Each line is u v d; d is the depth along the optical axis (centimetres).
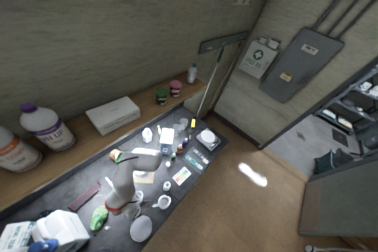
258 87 201.8
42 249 45.5
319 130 336.1
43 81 49.2
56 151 55.2
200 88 104.8
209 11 92.1
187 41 94.2
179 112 144.5
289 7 141.0
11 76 42.5
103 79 65.7
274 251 161.6
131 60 70.7
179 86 85.7
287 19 146.4
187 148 119.2
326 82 152.7
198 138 125.0
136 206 68.8
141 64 77.0
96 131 64.4
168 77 103.3
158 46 78.1
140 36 66.2
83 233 67.0
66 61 50.6
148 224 78.3
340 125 348.6
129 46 65.2
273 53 159.4
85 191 84.5
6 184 45.6
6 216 69.9
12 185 45.8
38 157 50.4
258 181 214.1
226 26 120.7
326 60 136.5
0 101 44.1
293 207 200.1
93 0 45.9
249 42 179.5
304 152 276.7
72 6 43.1
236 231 166.0
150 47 74.5
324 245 177.2
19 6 35.9
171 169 104.6
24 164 46.5
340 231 139.3
